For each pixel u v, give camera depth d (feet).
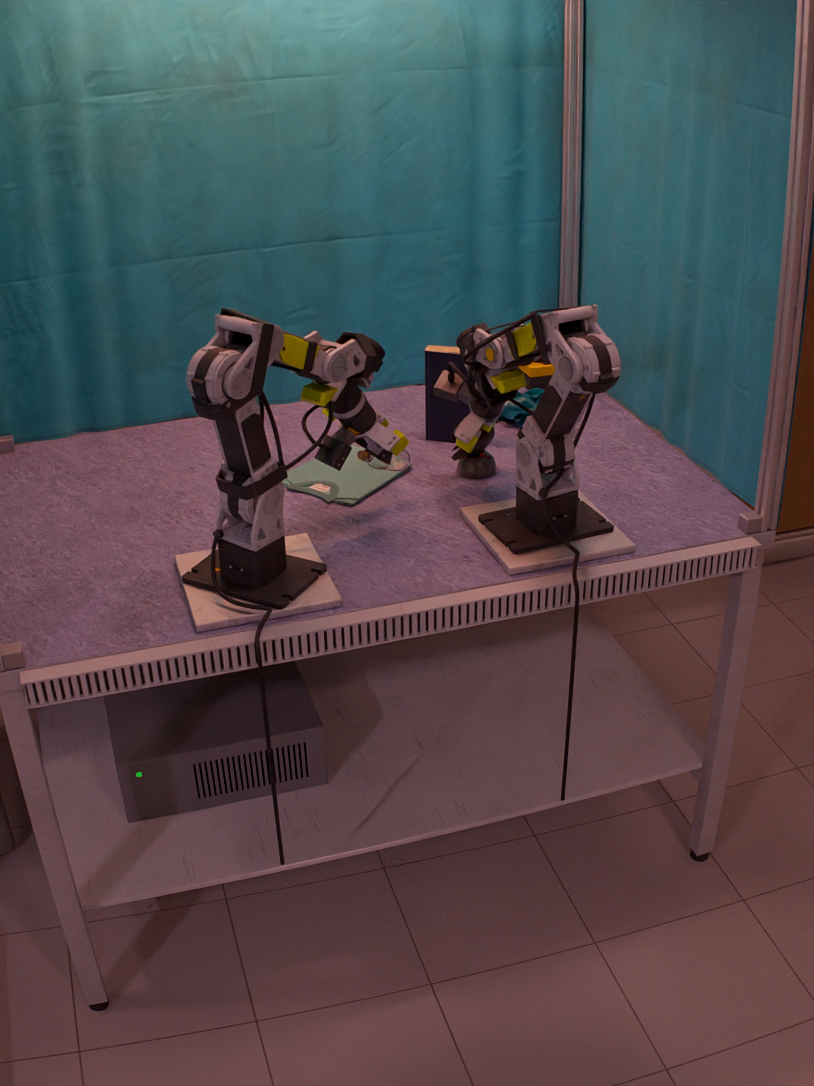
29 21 6.117
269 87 6.760
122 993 6.390
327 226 7.304
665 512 6.303
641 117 6.659
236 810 6.735
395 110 7.081
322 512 6.367
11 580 5.771
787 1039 5.967
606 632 8.348
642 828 7.607
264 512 5.415
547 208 7.720
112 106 6.521
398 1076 5.891
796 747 8.288
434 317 7.834
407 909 7.019
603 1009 6.262
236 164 6.941
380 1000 6.374
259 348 5.054
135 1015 6.246
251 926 6.895
